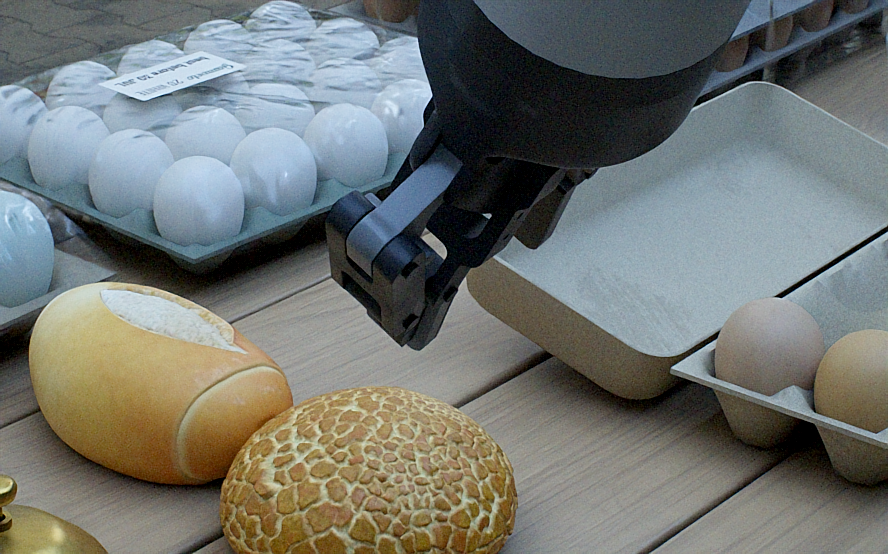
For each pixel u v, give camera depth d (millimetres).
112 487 858
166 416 837
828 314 940
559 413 917
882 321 922
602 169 1016
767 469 878
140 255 1063
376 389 822
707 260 1018
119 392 844
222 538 824
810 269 965
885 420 835
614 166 1023
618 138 537
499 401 927
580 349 912
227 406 839
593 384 941
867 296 973
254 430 844
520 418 913
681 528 837
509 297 928
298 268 1050
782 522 834
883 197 1078
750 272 1017
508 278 922
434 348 971
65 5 4239
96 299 884
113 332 860
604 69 508
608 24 493
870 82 1294
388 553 766
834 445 849
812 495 853
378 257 557
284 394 856
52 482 861
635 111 527
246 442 824
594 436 898
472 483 788
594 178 1013
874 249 976
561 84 516
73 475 866
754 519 836
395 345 974
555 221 671
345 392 821
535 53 510
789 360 860
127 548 816
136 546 818
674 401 926
